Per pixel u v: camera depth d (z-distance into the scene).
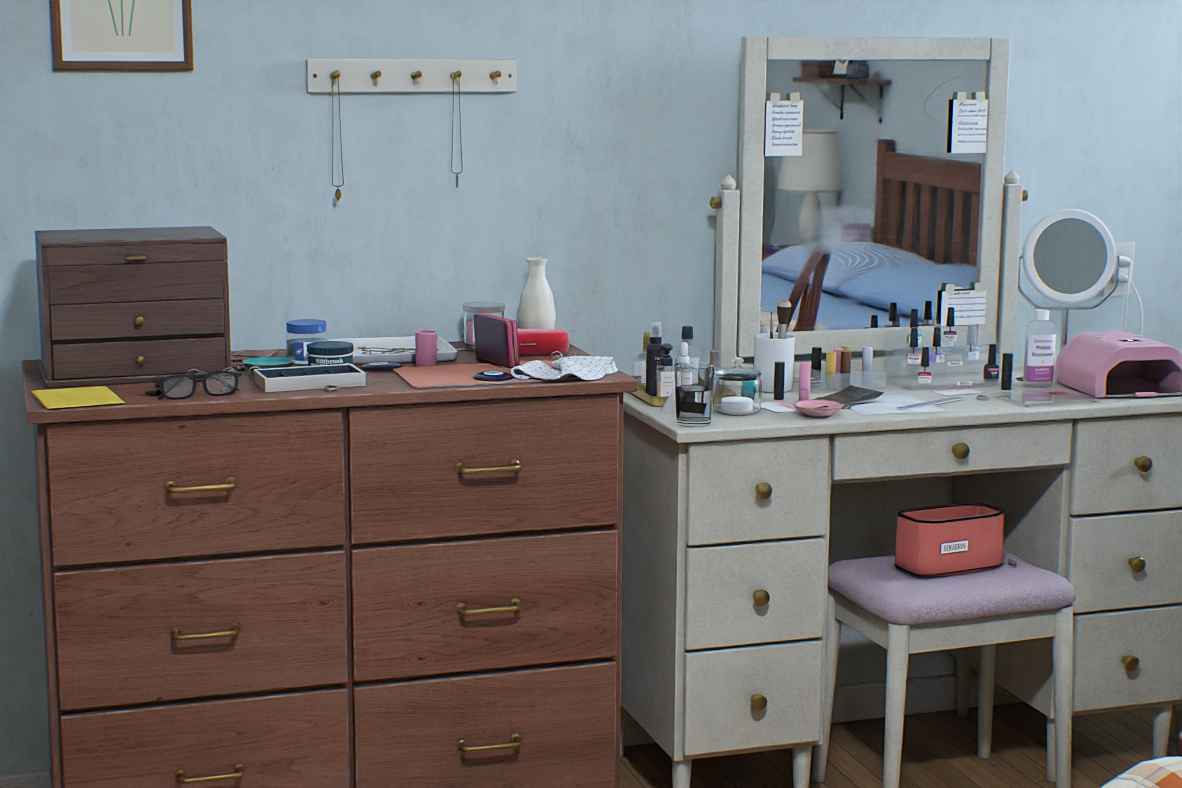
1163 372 3.656
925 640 3.383
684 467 3.299
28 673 3.462
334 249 3.487
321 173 3.454
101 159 3.334
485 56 3.506
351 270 3.504
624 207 3.642
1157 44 3.926
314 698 3.133
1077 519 3.541
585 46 3.560
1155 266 4.023
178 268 3.115
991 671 3.745
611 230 3.642
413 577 3.146
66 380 3.085
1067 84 3.880
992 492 3.794
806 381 3.515
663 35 3.602
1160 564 3.615
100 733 3.035
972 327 3.713
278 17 3.380
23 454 3.387
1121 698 3.645
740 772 3.712
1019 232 3.799
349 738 3.184
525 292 3.526
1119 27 3.892
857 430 3.351
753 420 3.346
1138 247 4.002
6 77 3.261
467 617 3.188
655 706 3.483
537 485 3.182
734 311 3.644
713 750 3.399
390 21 3.441
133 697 3.041
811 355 3.678
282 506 3.056
